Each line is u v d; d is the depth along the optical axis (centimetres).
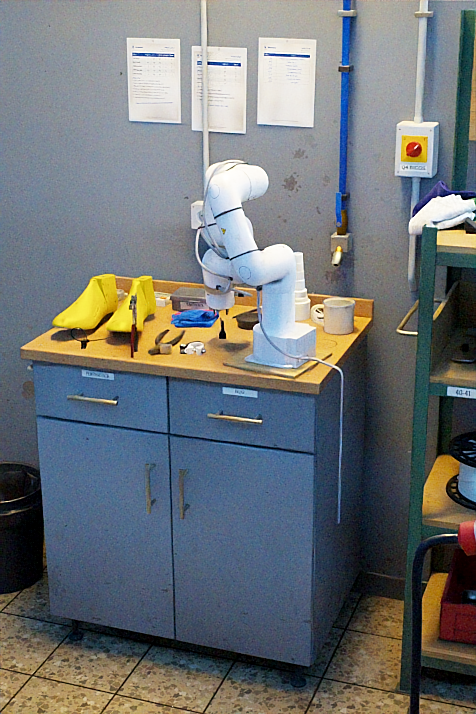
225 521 287.6
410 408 321.3
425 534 281.4
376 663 310.4
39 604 340.4
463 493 290.4
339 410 292.0
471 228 265.6
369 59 294.1
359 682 302.3
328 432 283.2
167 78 314.5
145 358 280.7
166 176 324.3
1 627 328.7
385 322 315.6
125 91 320.3
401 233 306.0
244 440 278.2
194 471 286.1
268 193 315.4
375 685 301.0
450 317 288.7
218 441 282.0
